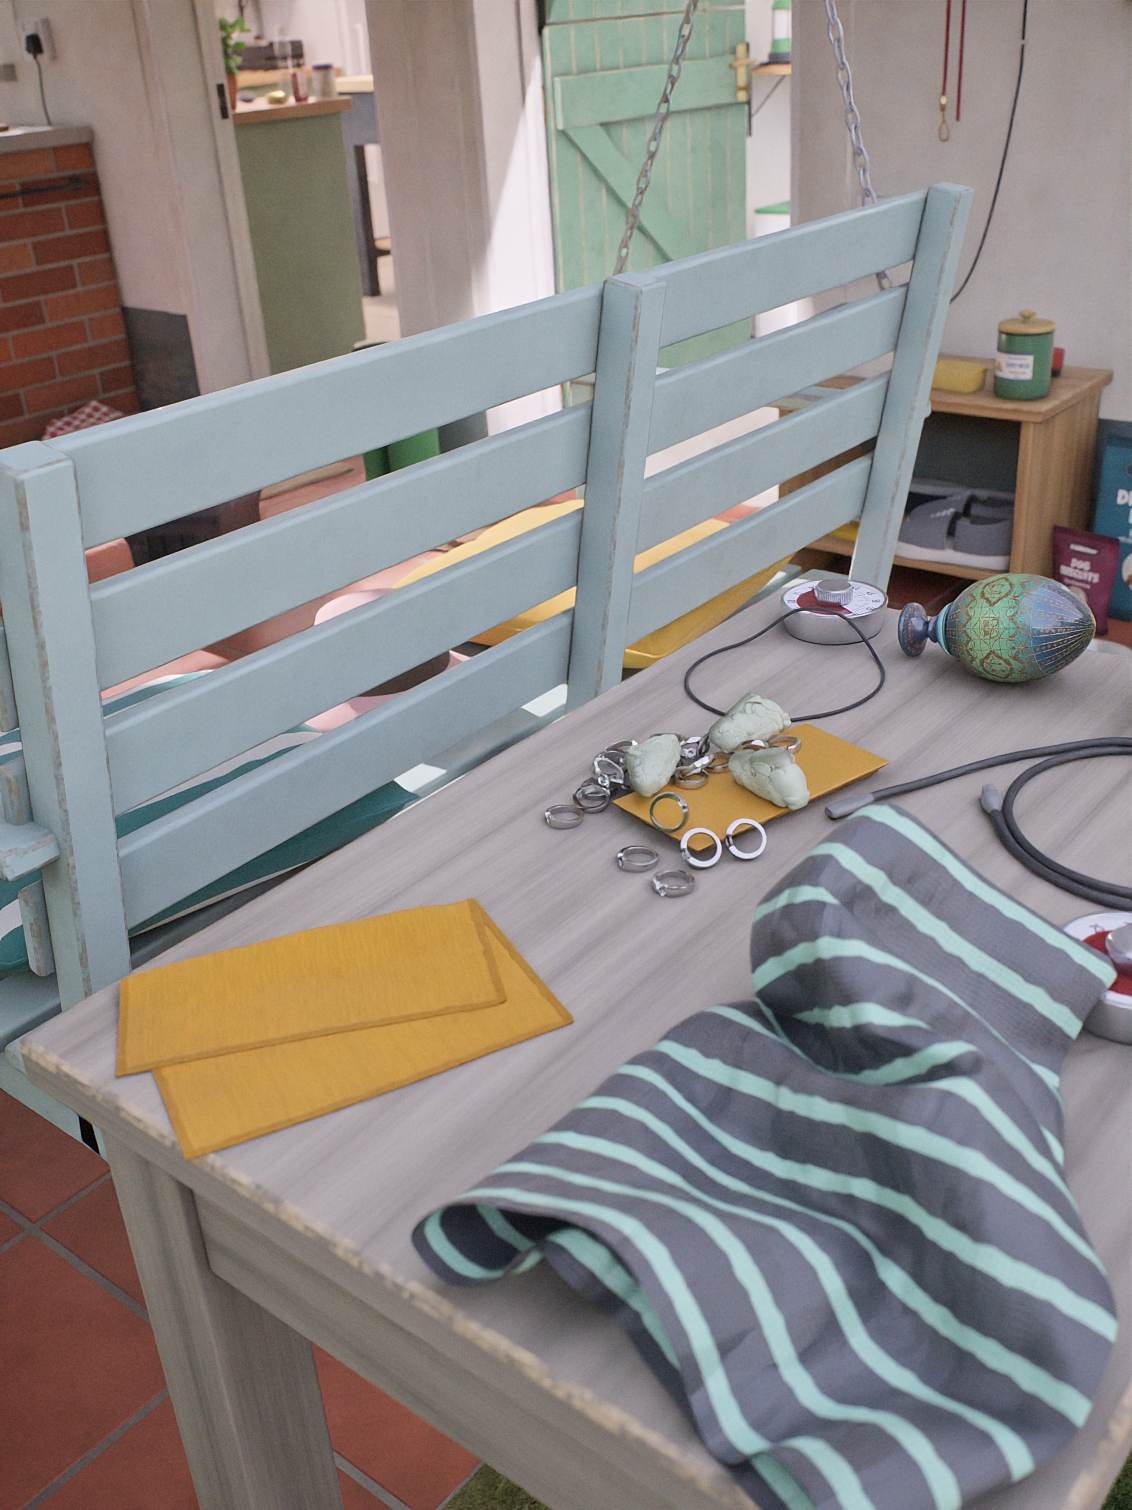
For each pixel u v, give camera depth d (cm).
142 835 109.8
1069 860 79.5
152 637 101.8
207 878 116.6
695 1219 51.7
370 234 660.3
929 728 94.3
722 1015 65.1
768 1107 60.4
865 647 106.2
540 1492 61.4
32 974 125.6
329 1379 142.9
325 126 497.1
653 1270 49.3
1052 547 288.9
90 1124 114.4
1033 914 65.0
